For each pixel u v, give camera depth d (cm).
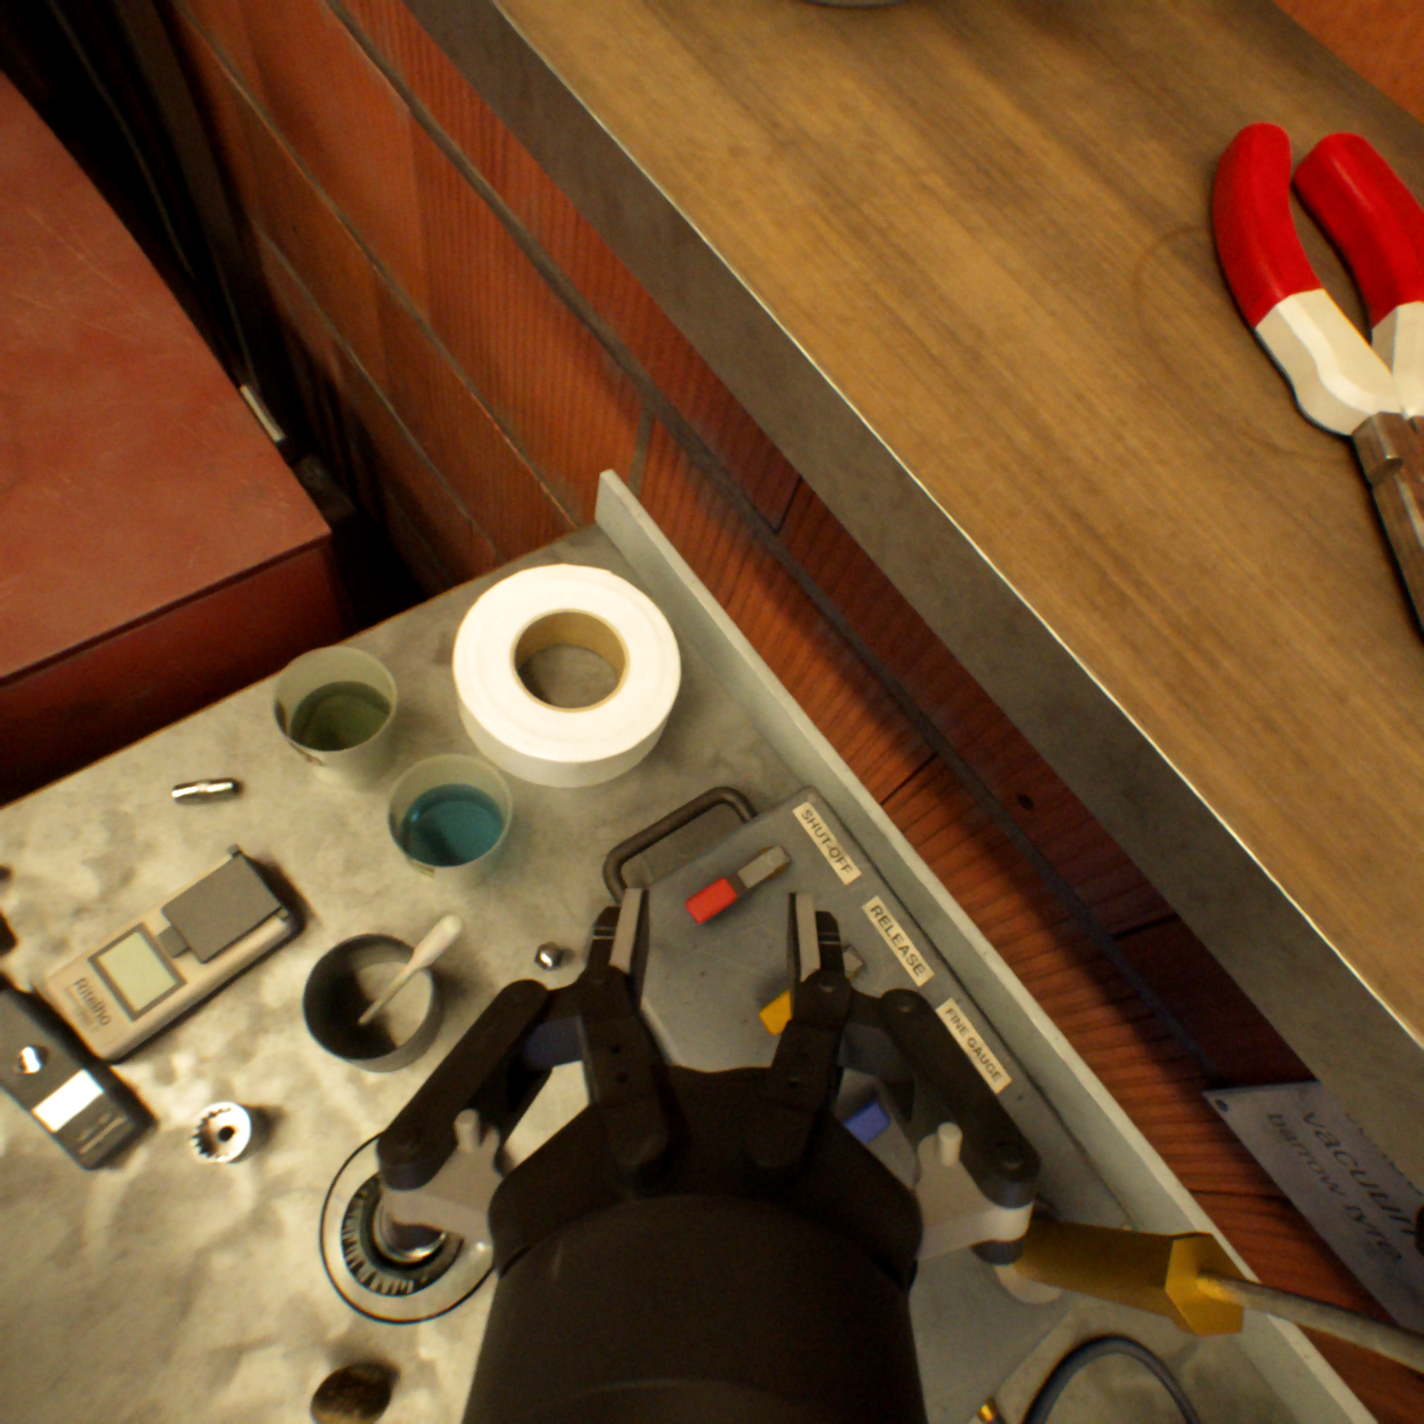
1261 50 27.7
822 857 59.2
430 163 79.2
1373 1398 61.1
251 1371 51.4
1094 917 58.1
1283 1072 51.3
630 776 69.9
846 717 69.6
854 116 22.7
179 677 73.3
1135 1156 60.4
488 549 120.4
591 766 65.2
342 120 89.5
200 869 61.2
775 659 73.9
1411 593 19.2
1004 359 20.2
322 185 102.7
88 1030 53.5
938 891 64.7
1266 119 26.4
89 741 72.6
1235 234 22.4
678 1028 53.2
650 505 77.8
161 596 65.9
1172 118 25.5
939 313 20.4
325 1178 55.5
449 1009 60.8
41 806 60.7
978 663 19.0
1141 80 26.0
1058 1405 58.6
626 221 21.1
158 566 66.8
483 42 22.1
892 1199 18.5
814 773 69.5
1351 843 16.9
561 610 68.4
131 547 66.9
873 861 69.0
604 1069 20.6
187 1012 56.8
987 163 23.0
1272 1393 61.7
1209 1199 63.7
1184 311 22.2
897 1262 17.4
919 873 64.9
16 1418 49.9
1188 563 18.9
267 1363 51.6
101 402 71.2
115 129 173.8
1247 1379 61.6
